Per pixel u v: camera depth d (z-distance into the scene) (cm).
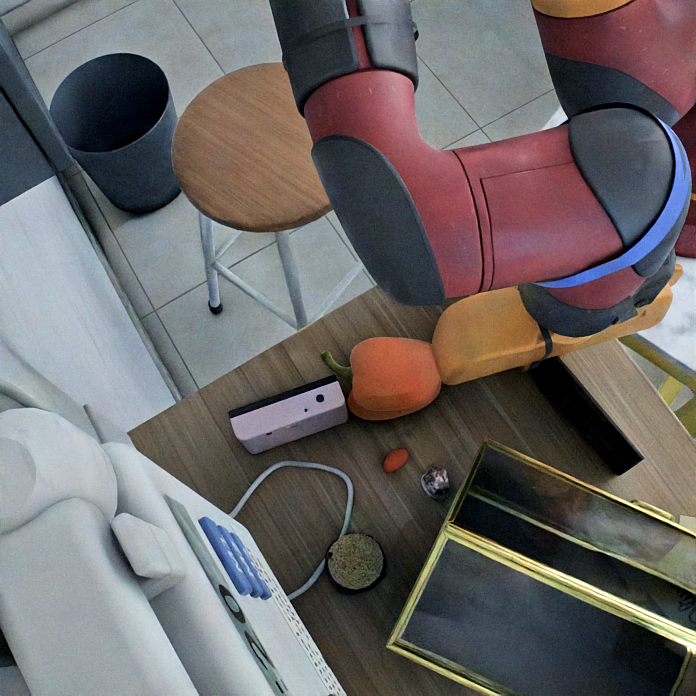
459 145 190.8
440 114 194.4
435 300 44.0
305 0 43.2
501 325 59.5
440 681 65.0
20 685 22.7
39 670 19.2
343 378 75.4
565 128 44.0
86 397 74.2
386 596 67.9
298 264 180.0
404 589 68.1
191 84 200.2
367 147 41.7
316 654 41.4
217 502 71.3
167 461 72.9
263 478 71.7
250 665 23.6
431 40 203.4
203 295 177.8
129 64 170.2
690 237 99.8
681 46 67.5
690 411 104.2
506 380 74.9
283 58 45.7
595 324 54.2
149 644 19.7
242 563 32.5
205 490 71.8
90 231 178.1
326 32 42.2
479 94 196.4
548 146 42.9
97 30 208.8
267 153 118.2
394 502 70.9
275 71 124.0
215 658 23.1
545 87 196.8
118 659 19.3
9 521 20.8
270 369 76.0
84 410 56.7
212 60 203.0
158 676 19.3
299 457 72.7
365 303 78.2
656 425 72.8
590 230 42.3
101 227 185.2
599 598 43.1
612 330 64.1
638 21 63.1
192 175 117.2
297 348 76.7
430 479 69.8
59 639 19.5
